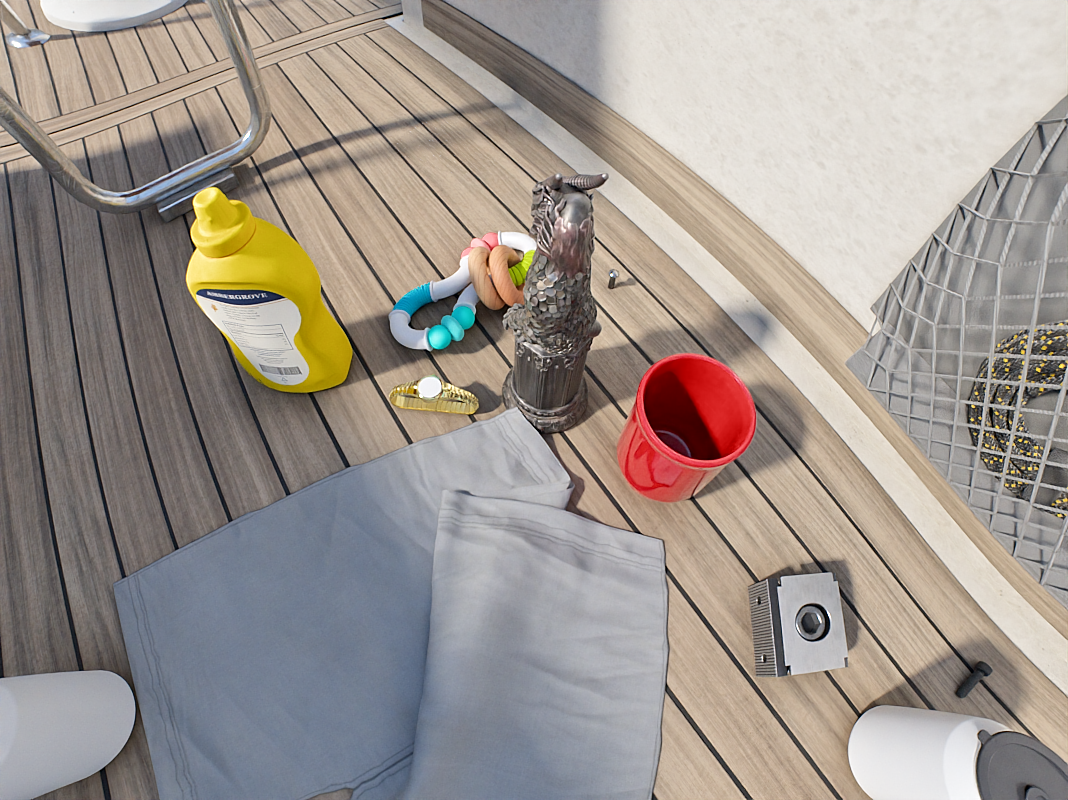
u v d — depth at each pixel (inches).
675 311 18.62
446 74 26.19
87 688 10.30
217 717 11.64
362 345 17.40
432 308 18.24
